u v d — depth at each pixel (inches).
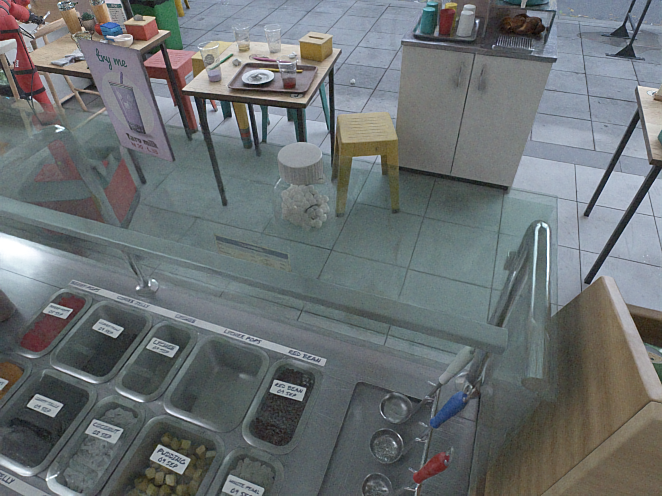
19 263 41.93
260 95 75.38
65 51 92.69
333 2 196.78
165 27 152.51
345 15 184.26
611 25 169.94
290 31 173.06
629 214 67.82
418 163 100.80
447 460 19.53
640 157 107.59
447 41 81.51
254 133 107.09
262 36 170.18
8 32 70.52
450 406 21.07
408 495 26.89
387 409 30.59
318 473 28.07
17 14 81.82
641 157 107.57
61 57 90.44
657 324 15.27
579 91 132.17
